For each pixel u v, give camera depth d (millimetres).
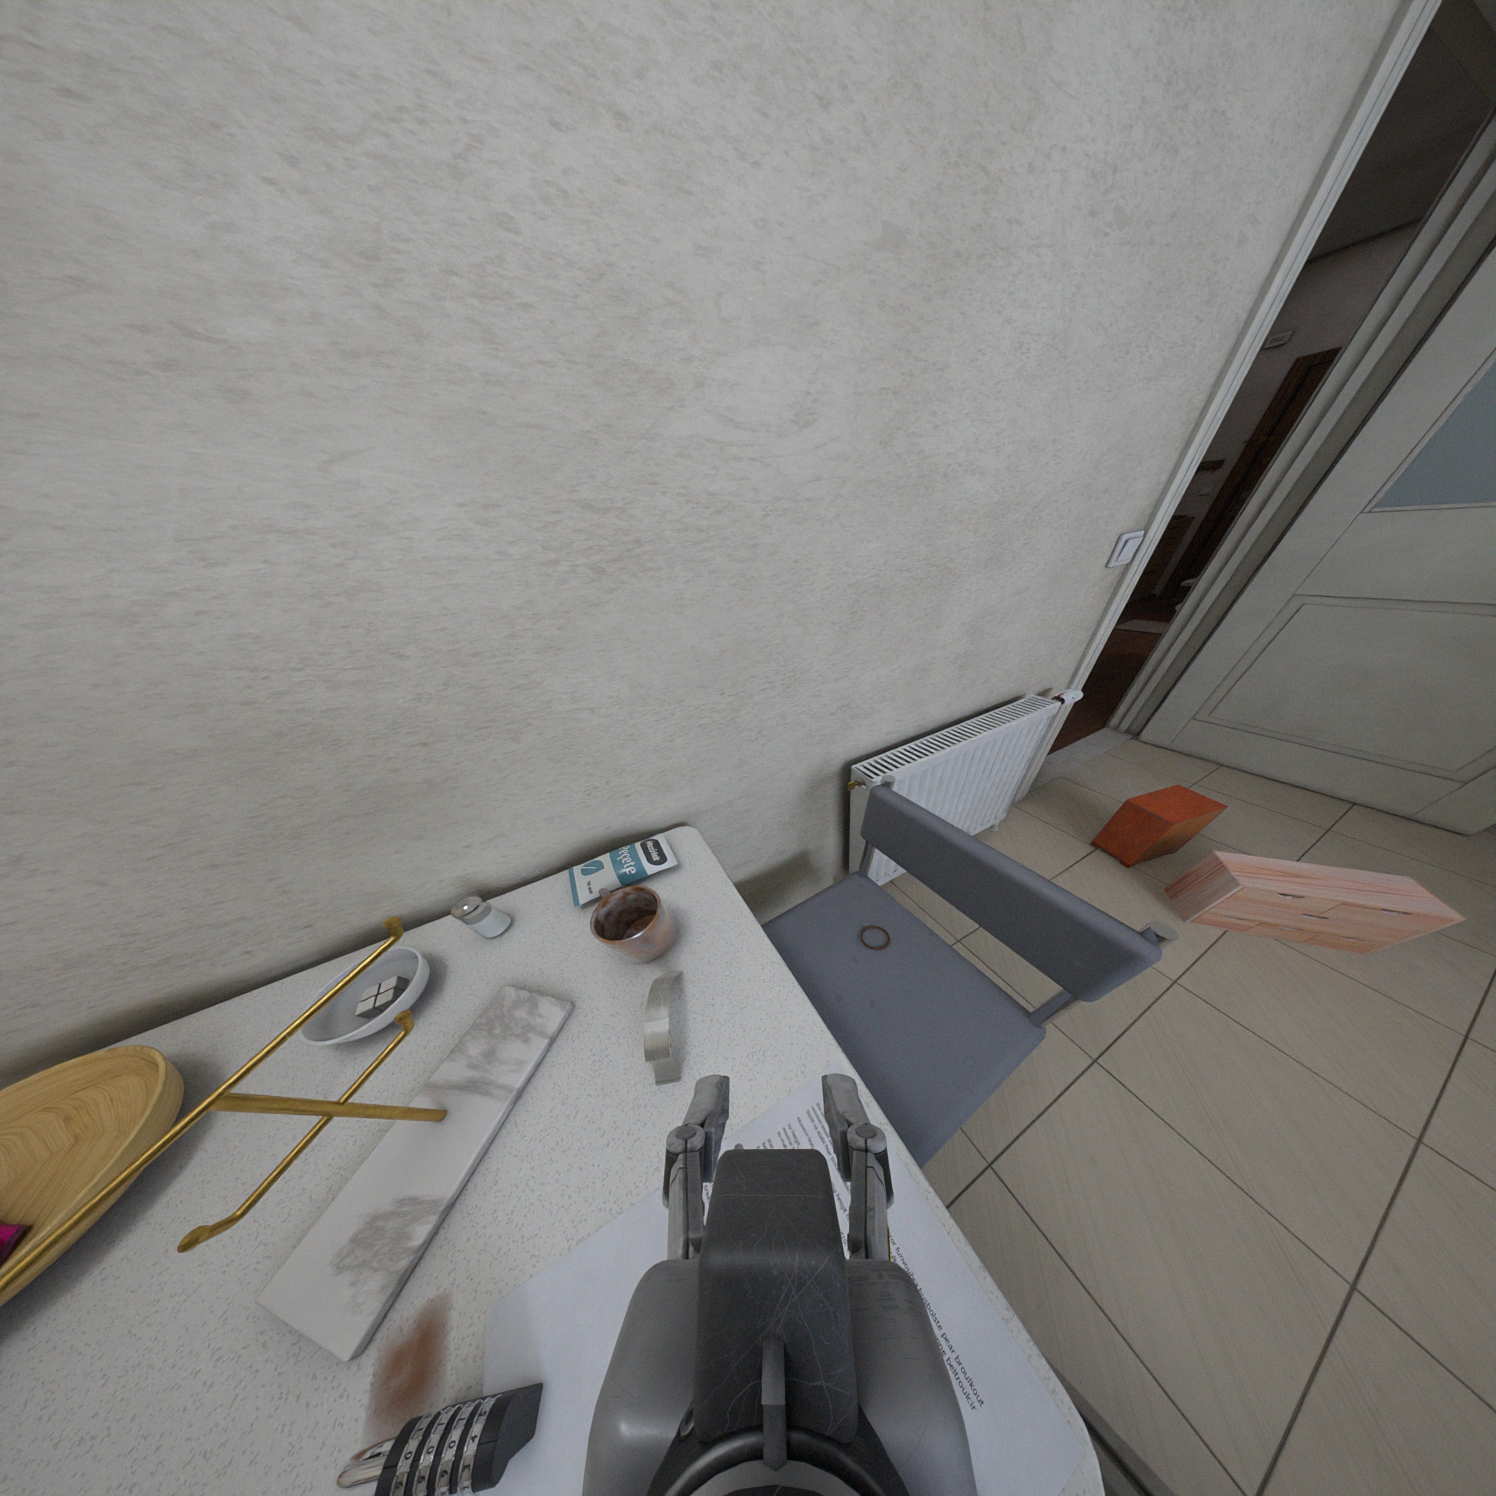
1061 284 461
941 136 340
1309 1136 691
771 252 332
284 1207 313
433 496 323
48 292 212
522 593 391
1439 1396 491
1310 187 544
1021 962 995
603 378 329
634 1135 330
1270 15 402
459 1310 262
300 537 303
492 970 474
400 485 311
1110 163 412
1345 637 1194
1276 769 1462
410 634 368
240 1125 363
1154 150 425
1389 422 982
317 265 242
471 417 308
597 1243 281
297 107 214
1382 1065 762
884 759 811
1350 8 434
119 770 330
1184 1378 516
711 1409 52
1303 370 2735
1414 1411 484
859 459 470
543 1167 319
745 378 374
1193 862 1205
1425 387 928
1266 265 587
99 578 271
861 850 960
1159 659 1627
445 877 539
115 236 211
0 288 206
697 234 307
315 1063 403
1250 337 638
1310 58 445
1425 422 947
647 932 417
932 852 564
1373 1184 638
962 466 543
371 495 307
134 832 358
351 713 382
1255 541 1274
